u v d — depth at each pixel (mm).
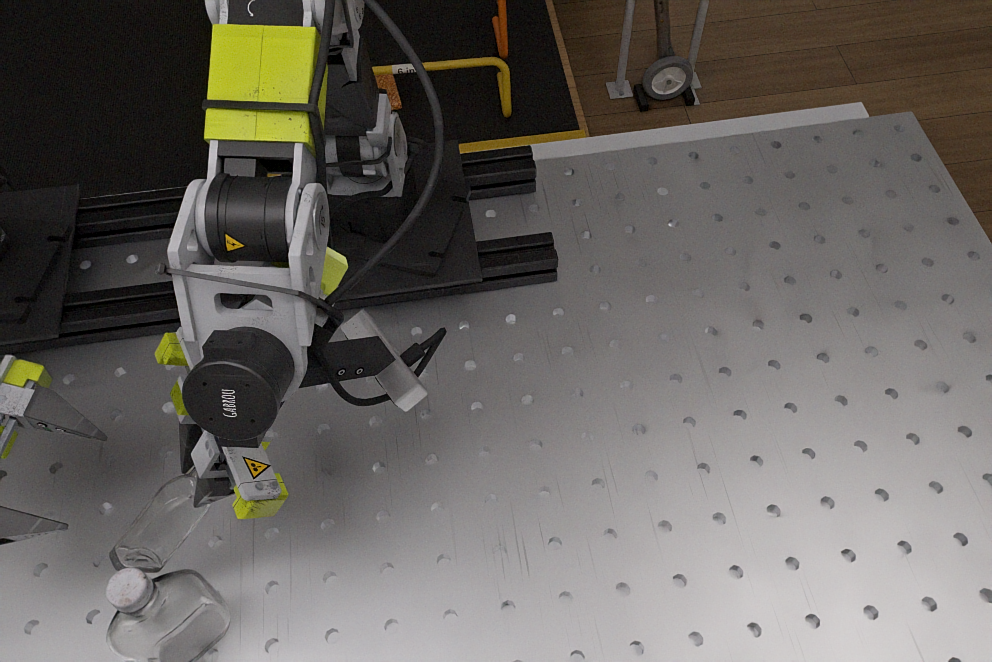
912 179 1019
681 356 894
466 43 2178
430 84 564
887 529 789
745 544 783
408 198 914
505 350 902
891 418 850
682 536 789
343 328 722
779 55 2311
